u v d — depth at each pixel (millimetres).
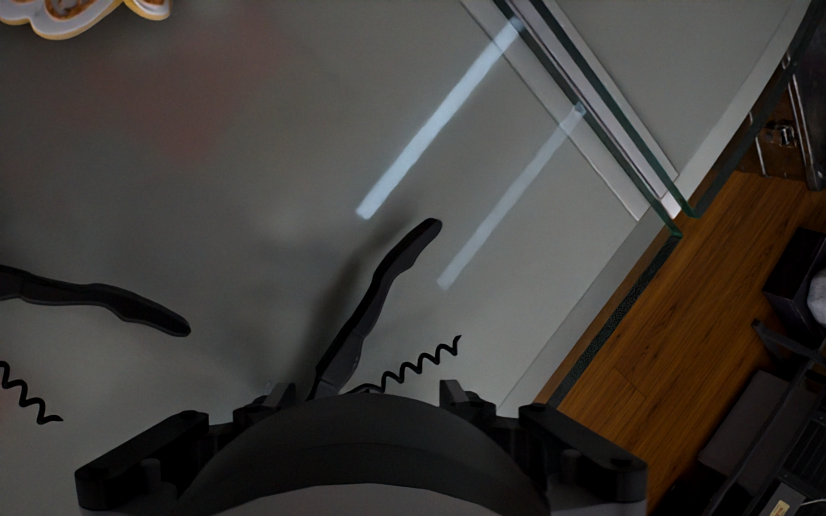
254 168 237
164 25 212
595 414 1761
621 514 138
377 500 64
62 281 206
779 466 1701
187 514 74
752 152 1559
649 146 320
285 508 63
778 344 2089
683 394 1912
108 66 208
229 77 226
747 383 2056
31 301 194
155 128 219
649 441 1894
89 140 211
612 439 1817
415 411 102
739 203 1823
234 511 66
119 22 206
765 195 1871
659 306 1772
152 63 214
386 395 109
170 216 228
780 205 1917
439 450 85
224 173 233
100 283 212
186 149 225
